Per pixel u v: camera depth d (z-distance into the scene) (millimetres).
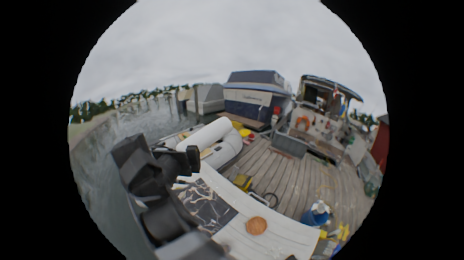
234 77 3475
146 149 100
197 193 437
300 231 178
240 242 205
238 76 3353
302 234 157
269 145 1872
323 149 1612
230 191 470
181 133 1516
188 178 527
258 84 2741
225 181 534
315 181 911
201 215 323
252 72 2978
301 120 2429
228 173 1237
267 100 2750
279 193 895
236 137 1477
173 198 79
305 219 421
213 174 580
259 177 1161
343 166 913
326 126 1762
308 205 623
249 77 3024
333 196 531
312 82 2807
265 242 187
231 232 256
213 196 431
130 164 61
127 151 62
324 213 331
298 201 729
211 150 1166
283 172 1199
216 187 488
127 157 62
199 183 501
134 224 393
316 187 809
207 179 537
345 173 735
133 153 67
